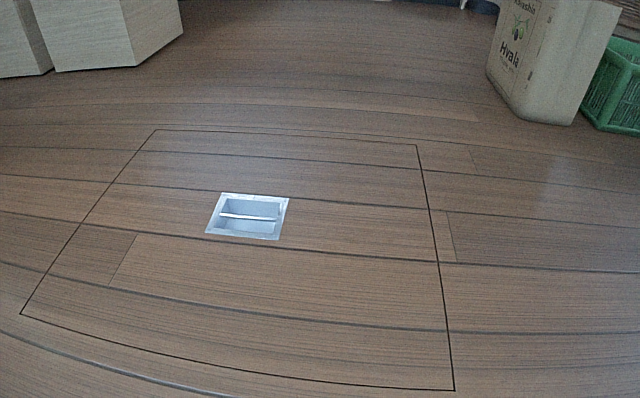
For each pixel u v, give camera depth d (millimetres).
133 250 438
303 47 1040
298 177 550
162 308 375
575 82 618
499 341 340
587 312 356
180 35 1209
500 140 642
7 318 347
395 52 1017
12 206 502
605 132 695
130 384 306
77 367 314
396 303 382
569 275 399
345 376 321
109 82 887
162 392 303
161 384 309
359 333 356
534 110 684
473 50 1081
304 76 858
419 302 382
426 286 398
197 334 353
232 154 600
